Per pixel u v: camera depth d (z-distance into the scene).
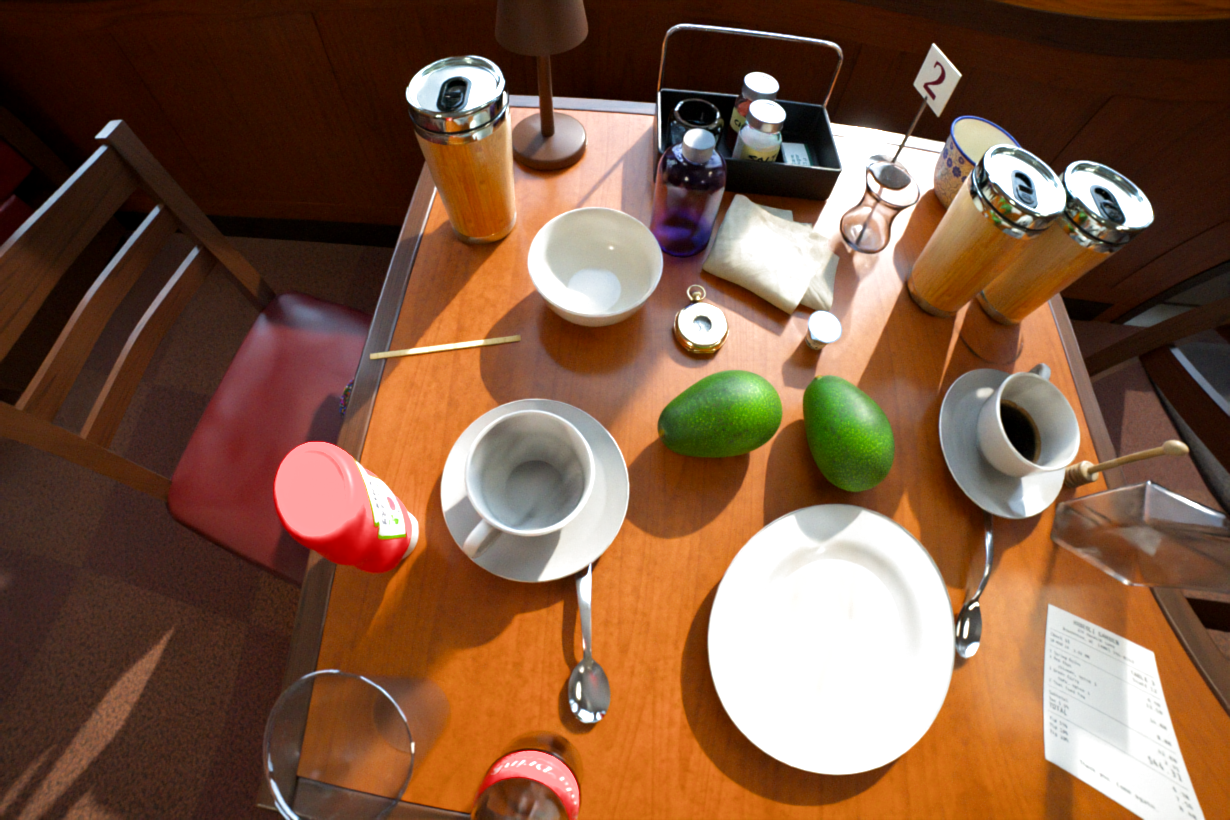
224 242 0.769
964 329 0.511
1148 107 0.786
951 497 0.426
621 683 0.369
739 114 0.580
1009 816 0.308
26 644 0.974
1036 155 0.921
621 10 0.848
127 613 1.010
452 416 0.479
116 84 1.050
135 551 1.082
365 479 0.327
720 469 0.451
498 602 0.401
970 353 0.497
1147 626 0.362
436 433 0.471
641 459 0.457
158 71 1.016
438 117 0.417
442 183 0.491
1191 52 0.702
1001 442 0.385
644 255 0.517
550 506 0.424
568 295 0.526
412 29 0.917
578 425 0.457
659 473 0.451
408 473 0.453
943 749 0.327
